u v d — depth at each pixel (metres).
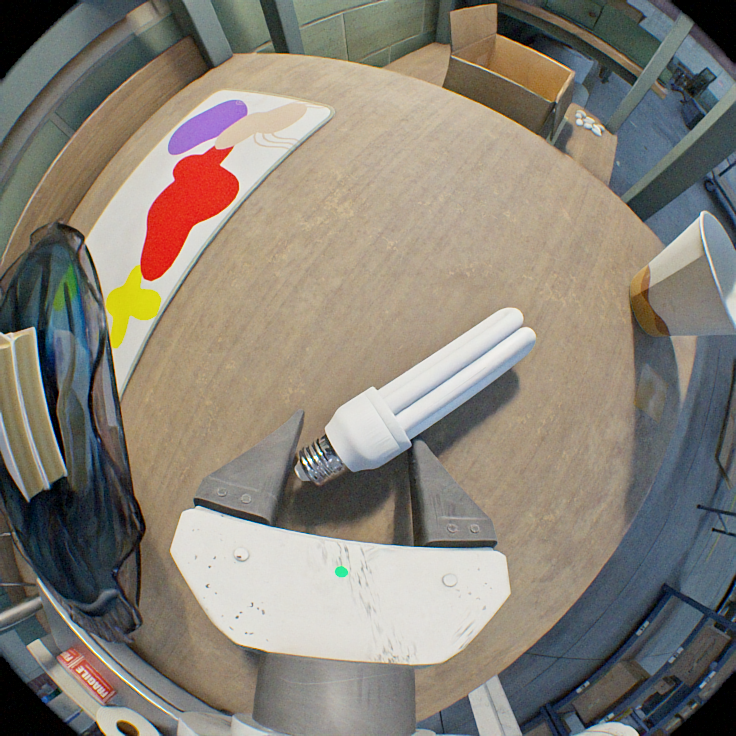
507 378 0.194
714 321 0.103
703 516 0.919
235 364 0.200
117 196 0.218
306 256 0.205
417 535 0.124
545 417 0.191
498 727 0.191
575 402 0.191
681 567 0.889
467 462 0.190
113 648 0.134
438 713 0.871
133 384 0.201
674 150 0.148
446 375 0.164
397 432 0.155
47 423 0.140
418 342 0.198
